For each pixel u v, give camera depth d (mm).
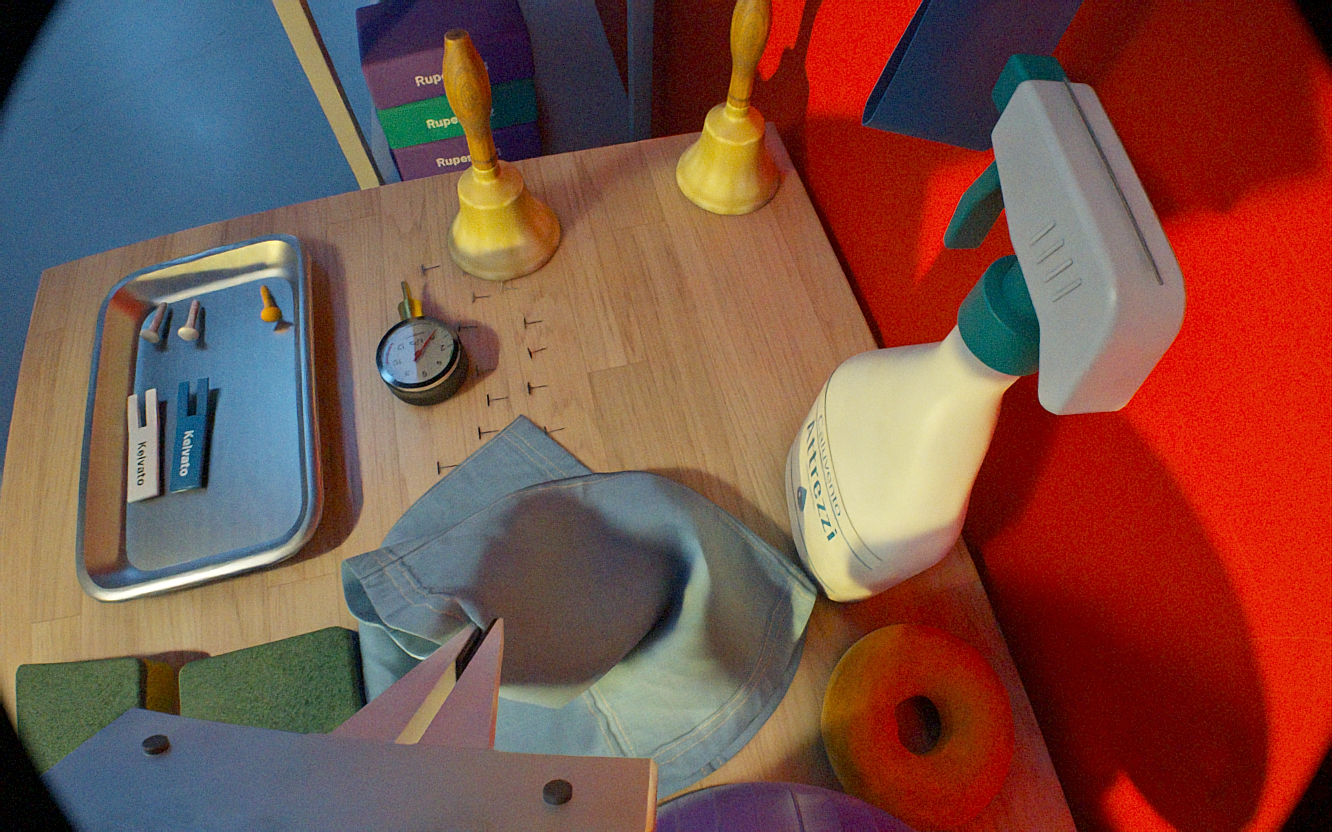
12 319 1440
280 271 441
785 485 394
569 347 429
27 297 1471
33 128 1760
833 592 344
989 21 187
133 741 126
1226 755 228
